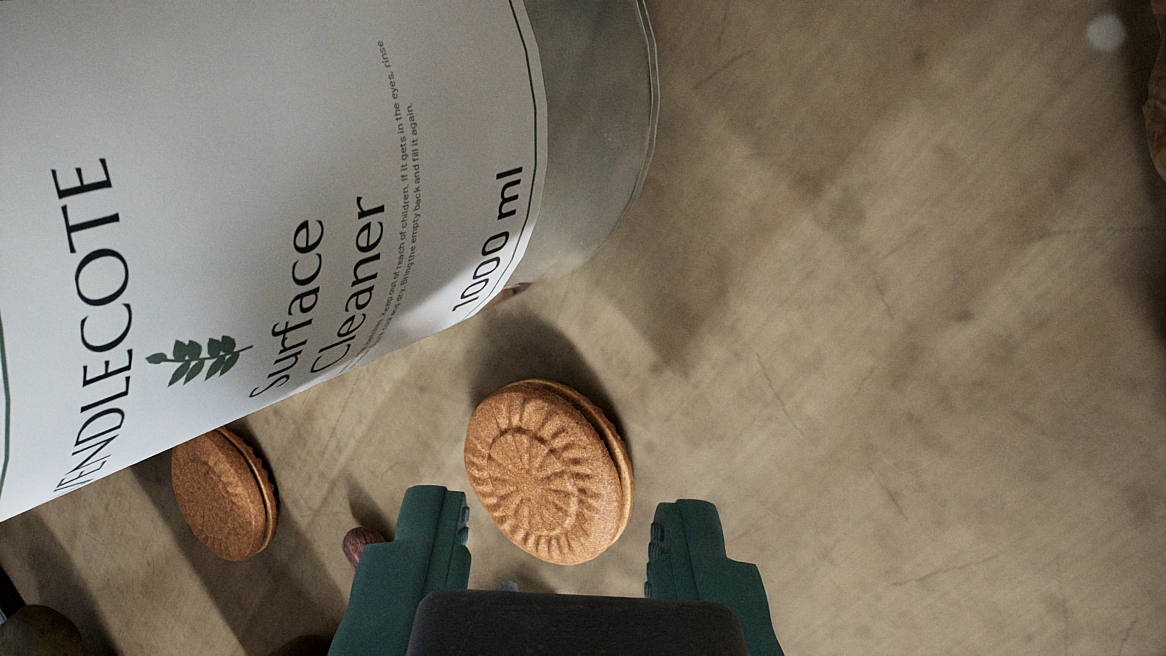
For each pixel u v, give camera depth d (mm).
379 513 316
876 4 185
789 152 204
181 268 134
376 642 148
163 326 135
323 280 156
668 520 189
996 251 186
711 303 225
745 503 235
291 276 150
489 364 269
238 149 137
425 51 162
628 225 231
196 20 134
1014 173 180
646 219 228
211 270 138
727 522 240
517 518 258
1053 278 182
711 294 224
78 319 125
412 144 161
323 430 319
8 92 115
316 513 335
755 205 211
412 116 160
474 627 99
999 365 192
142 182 127
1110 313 178
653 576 175
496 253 190
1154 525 184
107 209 124
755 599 166
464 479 288
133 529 415
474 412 258
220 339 145
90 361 128
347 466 318
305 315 157
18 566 501
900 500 212
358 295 164
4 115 114
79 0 124
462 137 169
